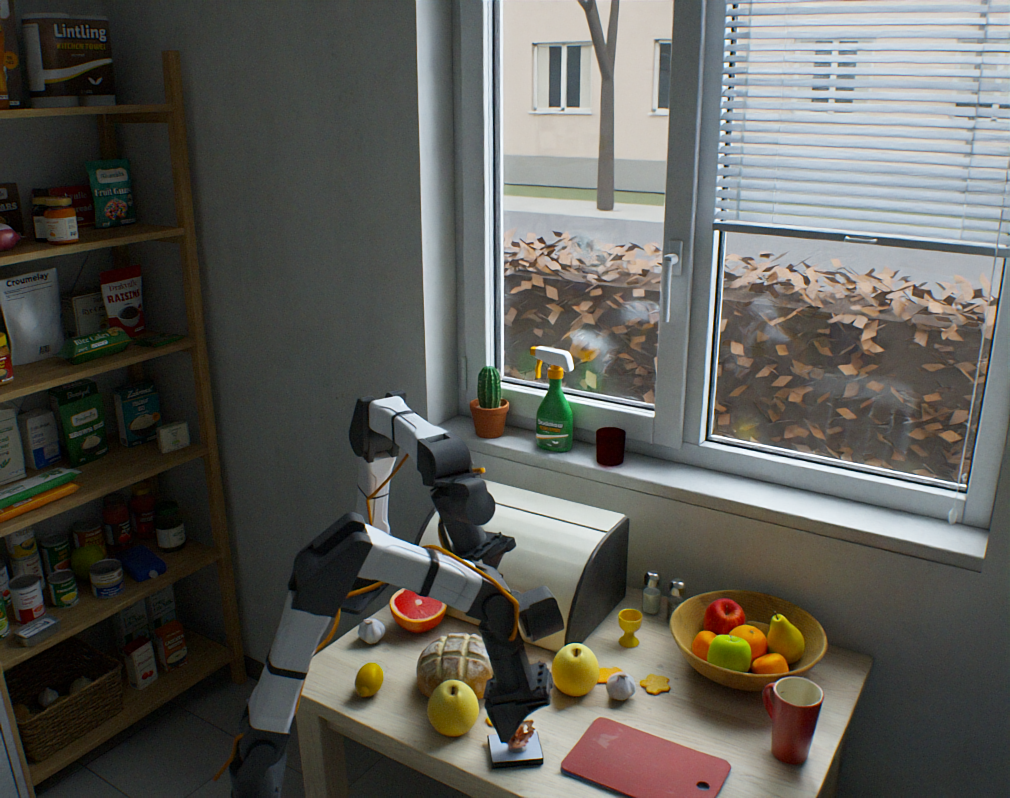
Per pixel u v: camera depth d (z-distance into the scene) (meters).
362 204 2.025
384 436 1.669
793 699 1.392
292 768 2.395
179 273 2.447
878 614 1.623
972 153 1.406
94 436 2.369
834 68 1.501
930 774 1.648
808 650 1.577
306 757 1.618
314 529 2.425
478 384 2.023
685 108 1.664
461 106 1.928
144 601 2.673
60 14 2.068
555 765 1.370
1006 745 1.552
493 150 1.956
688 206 1.714
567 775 1.347
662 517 1.821
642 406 1.930
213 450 2.497
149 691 2.511
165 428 2.421
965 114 1.397
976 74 1.376
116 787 2.301
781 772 1.347
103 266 2.495
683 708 1.500
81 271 2.419
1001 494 1.449
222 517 2.567
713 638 1.587
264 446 2.445
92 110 2.005
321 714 1.519
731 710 1.493
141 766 2.382
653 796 1.293
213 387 2.499
